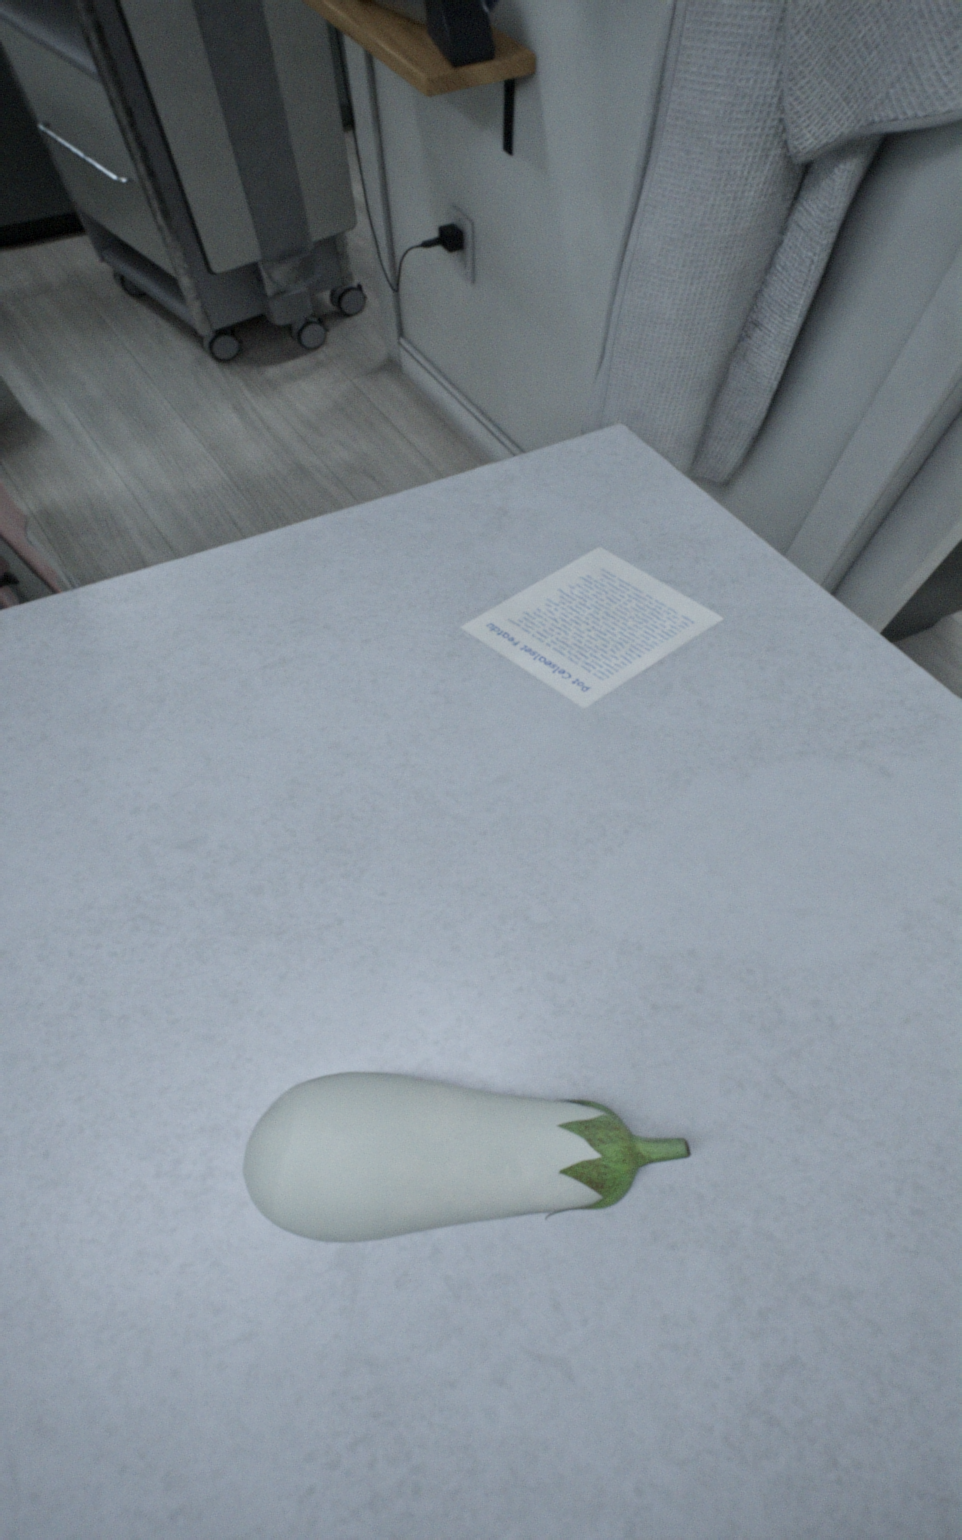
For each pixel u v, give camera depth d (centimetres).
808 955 45.5
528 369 157.3
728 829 49.4
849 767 51.5
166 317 215.9
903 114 73.2
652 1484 34.7
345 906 47.0
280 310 196.8
